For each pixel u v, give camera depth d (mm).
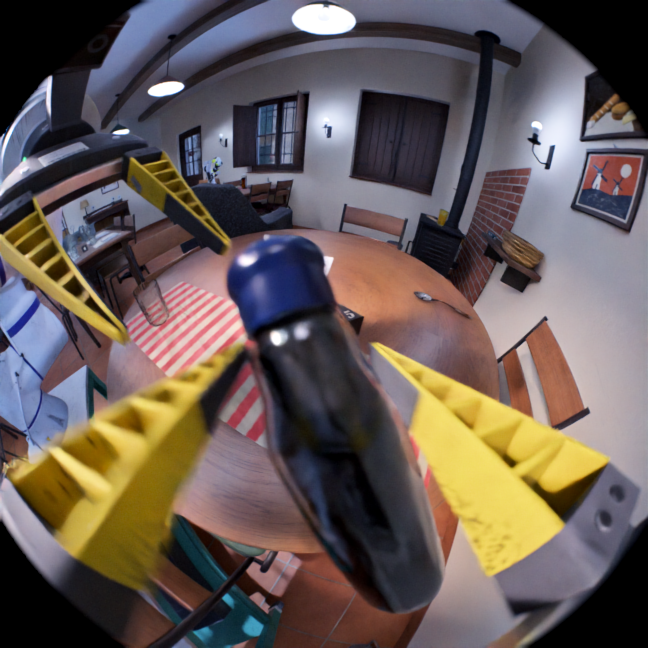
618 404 143
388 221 975
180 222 90
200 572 291
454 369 391
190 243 1083
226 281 90
